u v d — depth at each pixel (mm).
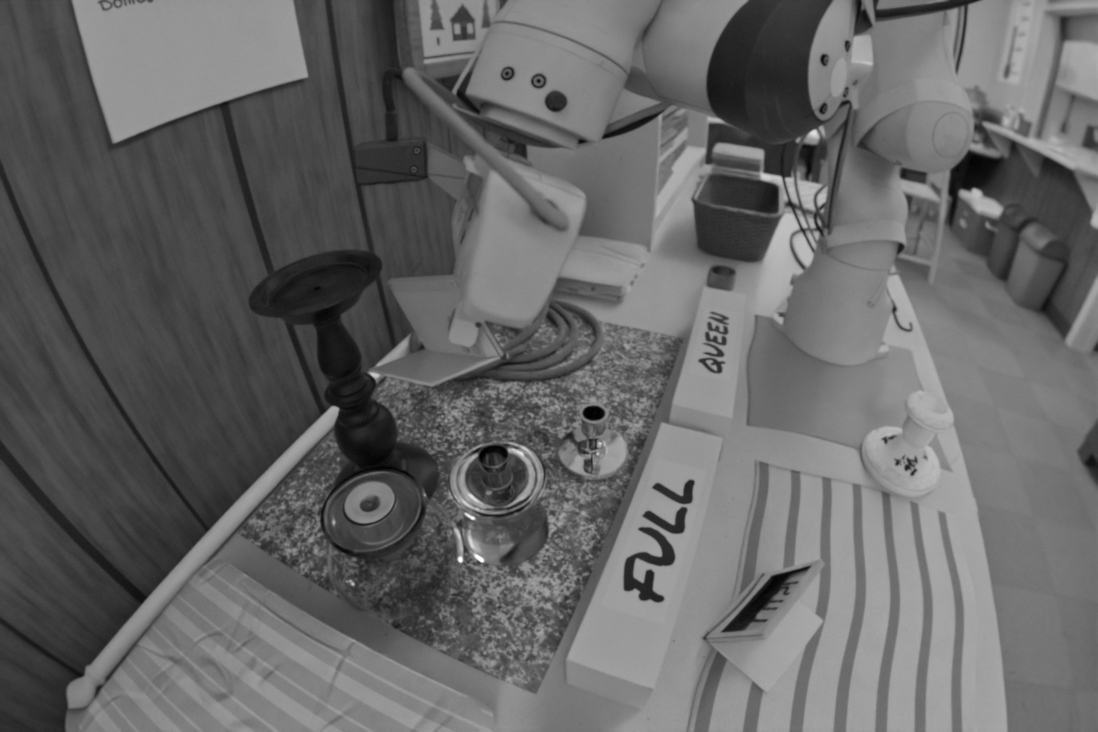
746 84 225
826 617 348
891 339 664
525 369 611
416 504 353
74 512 291
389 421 429
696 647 342
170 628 304
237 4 311
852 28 218
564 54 223
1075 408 1522
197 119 326
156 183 311
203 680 275
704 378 504
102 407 309
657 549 355
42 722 243
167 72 281
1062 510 1142
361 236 567
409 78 179
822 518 427
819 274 592
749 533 421
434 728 267
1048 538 1075
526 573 402
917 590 352
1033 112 2387
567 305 731
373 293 616
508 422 550
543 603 379
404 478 364
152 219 318
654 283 802
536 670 334
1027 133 2225
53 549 272
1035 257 2048
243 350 444
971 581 347
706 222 843
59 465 276
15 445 239
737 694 308
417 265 689
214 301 399
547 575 400
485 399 582
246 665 290
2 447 229
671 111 929
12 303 223
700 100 269
